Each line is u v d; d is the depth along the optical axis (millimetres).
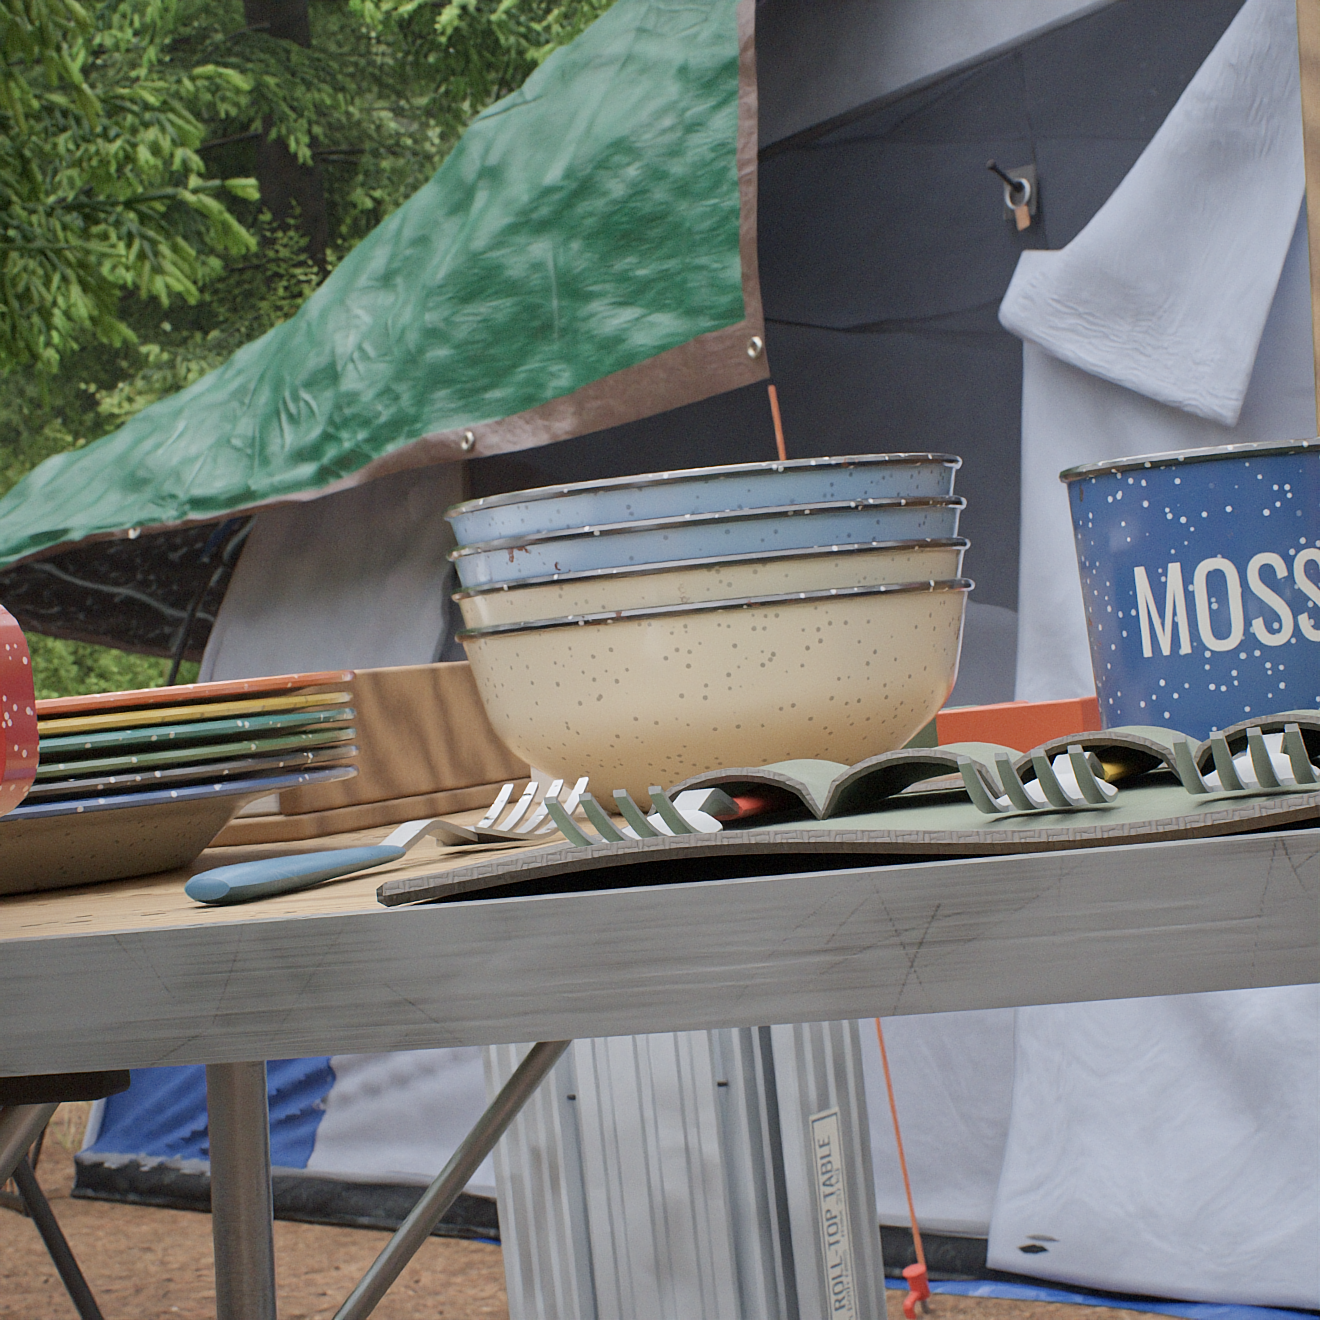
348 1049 627
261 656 5209
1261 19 3632
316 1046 629
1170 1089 3737
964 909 594
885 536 944
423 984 622
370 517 5024
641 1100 1652
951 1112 4013
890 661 946
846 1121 1688
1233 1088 3669
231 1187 1221
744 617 925
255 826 1041
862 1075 1718
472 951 619
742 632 926
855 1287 1681
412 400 4531
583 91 4388
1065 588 3906
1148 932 585
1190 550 865
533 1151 1681
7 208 10818
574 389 4259
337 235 16763
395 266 4774
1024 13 4082
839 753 956
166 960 636
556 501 937
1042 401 3990
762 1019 605
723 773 773
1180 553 867
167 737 830
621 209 4159
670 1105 1650
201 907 719
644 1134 1652
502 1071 1700
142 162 10693
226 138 15080
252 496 4822
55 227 10773
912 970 597
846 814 790
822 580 931
